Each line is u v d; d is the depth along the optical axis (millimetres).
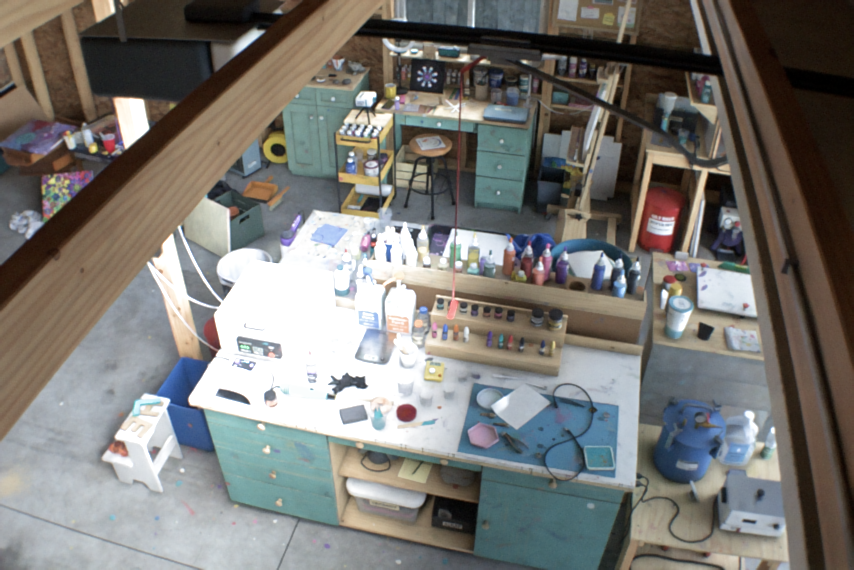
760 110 787
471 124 5286
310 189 5935
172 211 699
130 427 3410
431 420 2892
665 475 3104
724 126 1378
